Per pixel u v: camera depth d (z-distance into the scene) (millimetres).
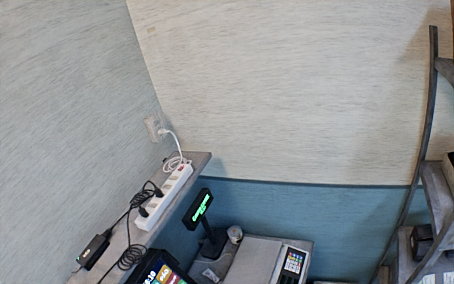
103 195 798
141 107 974
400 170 767
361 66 650
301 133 879
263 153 1003
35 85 546
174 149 1178
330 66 698
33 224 531
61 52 616
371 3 523
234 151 1059
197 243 1358
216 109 974
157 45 907
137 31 902
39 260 525
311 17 635
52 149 615
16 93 488
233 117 963
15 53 463
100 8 727
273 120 898
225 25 761
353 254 1137
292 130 888
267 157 1006
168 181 851
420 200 783
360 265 1170
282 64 764
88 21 691
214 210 1367
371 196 891
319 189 987
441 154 641
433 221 482
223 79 885
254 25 724
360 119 747
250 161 1055
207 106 983
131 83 916
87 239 715
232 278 962
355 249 1108
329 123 809
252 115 923
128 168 914
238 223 1351
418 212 816
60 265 594
